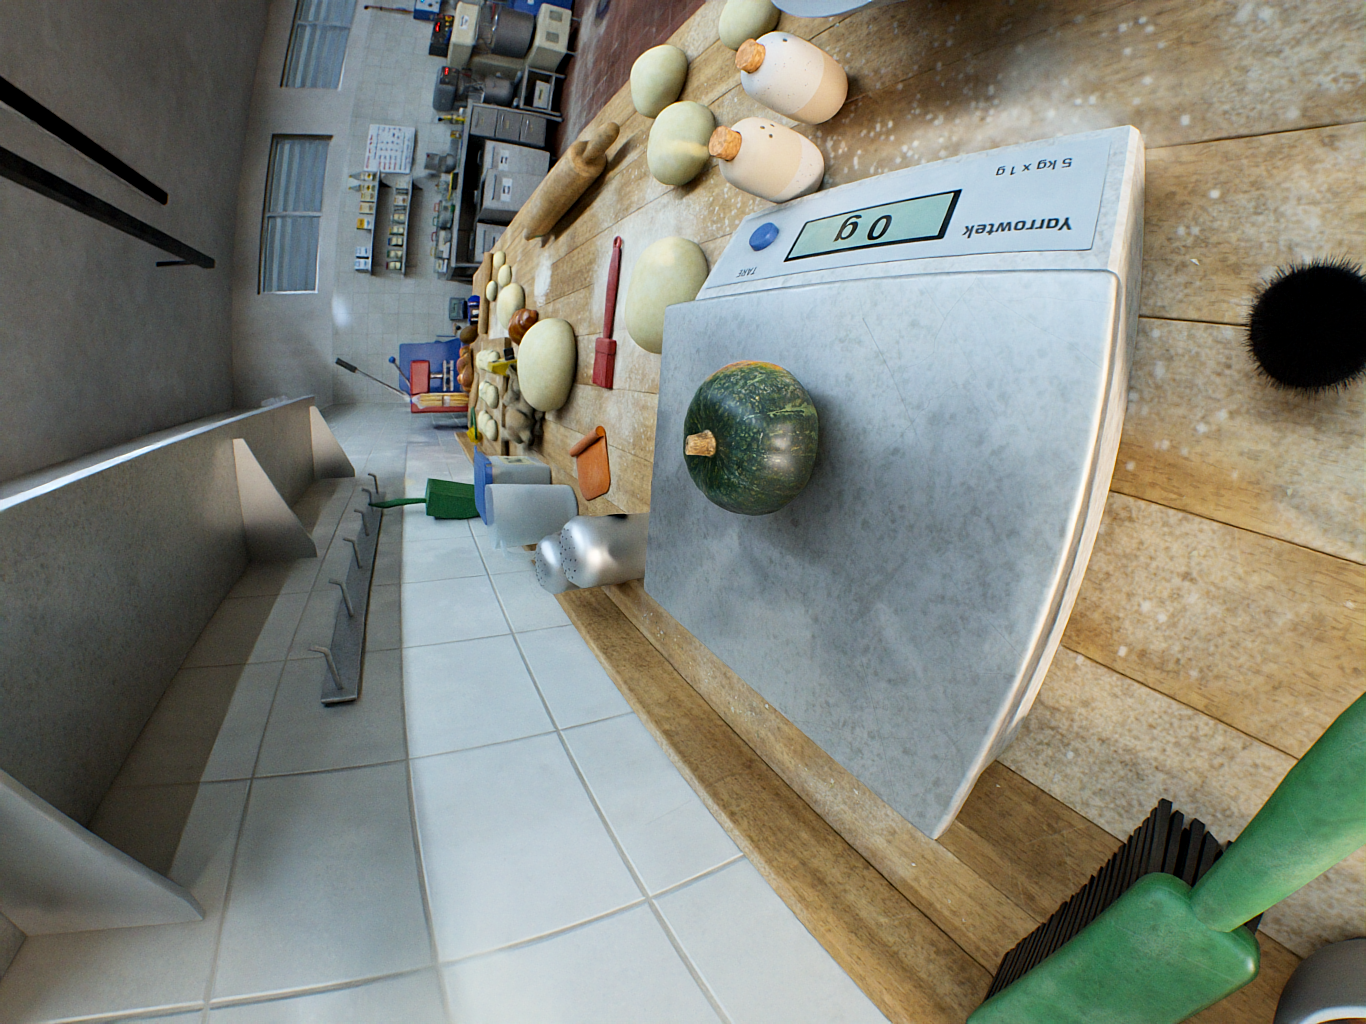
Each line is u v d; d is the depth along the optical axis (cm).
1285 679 9.2
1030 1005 11.5
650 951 23.5
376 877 25.4
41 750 17.2
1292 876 5.6
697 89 39.9
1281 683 9.3
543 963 21.9
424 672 50.3
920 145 21.5
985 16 15.4
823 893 25.7
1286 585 9.4
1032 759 18.8
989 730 14.0
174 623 40.2
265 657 46.7
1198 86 9.0
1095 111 12.8
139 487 35.2
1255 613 10.4
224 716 36.0
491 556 85.5
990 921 19.1
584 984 20.9
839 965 22.0
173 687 37.3
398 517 101.7
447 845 29.5
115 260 151.3
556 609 68.7
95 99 105.9
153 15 120.2
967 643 15.0
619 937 24.3
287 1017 14.7
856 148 25.5
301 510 99.7
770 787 35.8
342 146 325.1
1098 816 15.2
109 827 20.5
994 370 13.5
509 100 347.1
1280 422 9.4
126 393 178.3
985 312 13.5
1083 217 11.7
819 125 27.7
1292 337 7.4
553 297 86.6
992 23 15.3
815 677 22.1
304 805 29.5
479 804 34.0
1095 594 16.6
